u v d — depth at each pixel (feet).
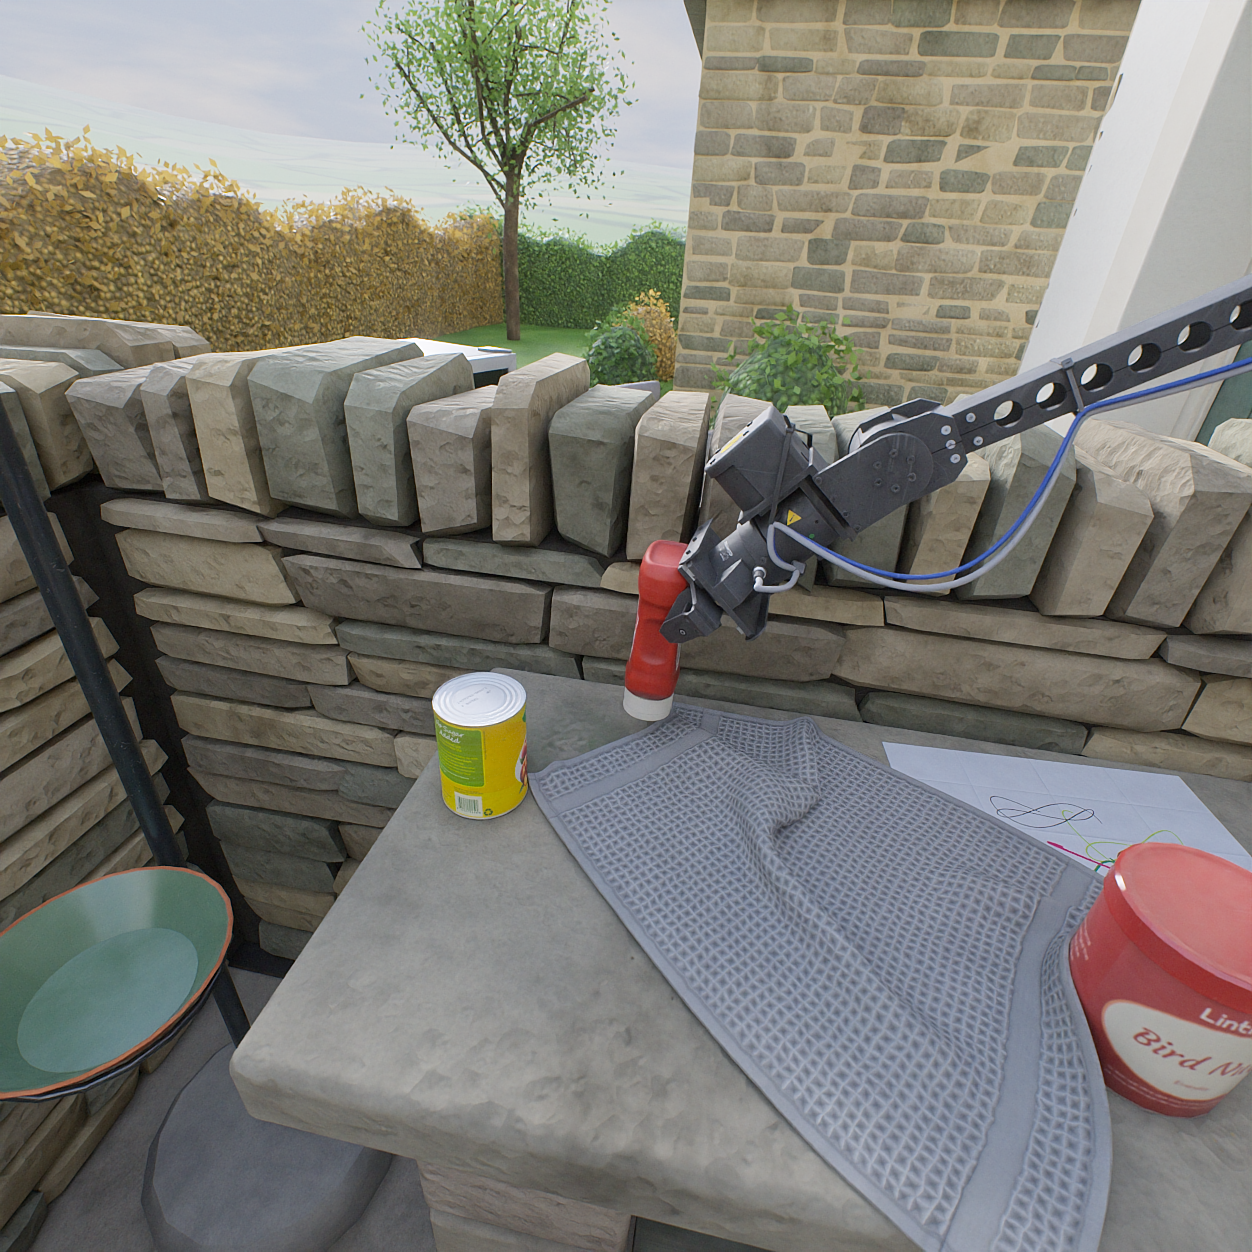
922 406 1.677
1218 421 5.452
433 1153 1.282
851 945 1.472
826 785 2.047
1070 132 11.161
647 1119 1.236
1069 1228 1.118
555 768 2.012
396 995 1.411
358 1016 1.368
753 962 1.506
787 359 11.433
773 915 1.611
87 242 14.039
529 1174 1.250
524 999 1.419
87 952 2.049
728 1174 1.170
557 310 36.749
